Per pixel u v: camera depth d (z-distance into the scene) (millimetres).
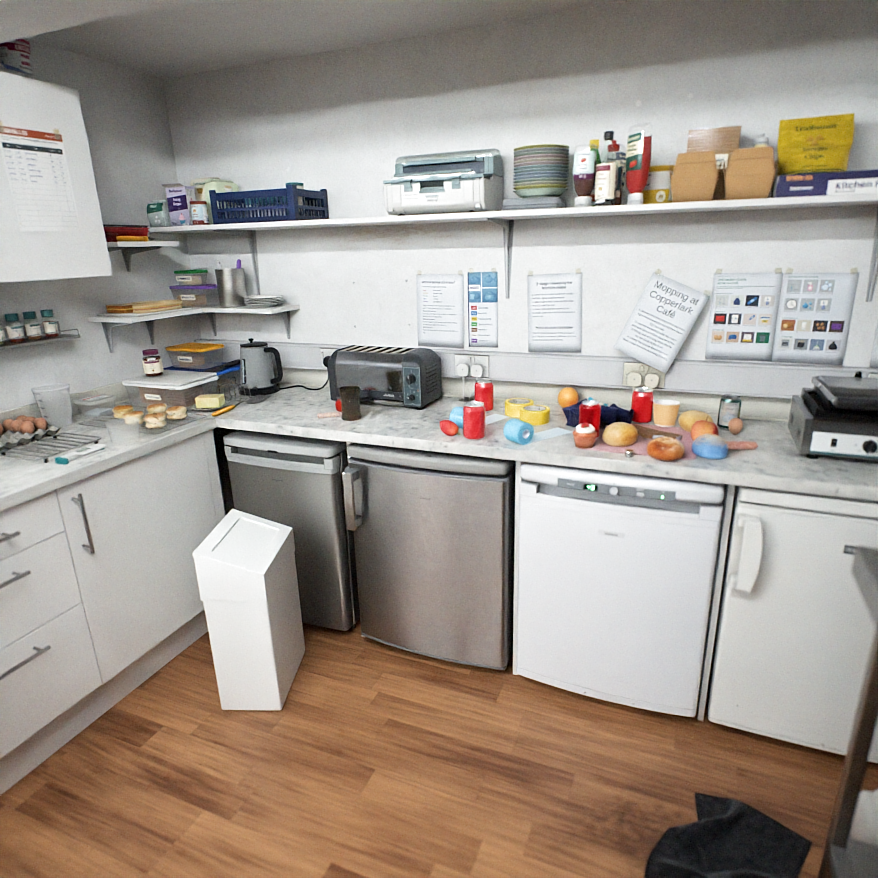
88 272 2088
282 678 2086
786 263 1973
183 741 1956
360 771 1827
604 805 1696
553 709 2050
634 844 1585
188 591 2316
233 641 1988
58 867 1564
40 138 1895
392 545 2170
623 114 2026
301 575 2404
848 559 1615
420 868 1538
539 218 2228
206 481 2348
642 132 1799
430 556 2115
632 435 1855
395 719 2024
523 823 1650
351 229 2531
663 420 2053
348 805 1717
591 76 2029
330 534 2292
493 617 2112
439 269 2434
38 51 2169
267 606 1944
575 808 1690
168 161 2734
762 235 1976
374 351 2420
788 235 1949
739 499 1709
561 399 2294
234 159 2646
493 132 2201
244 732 1986
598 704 2066
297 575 2412
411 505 2082
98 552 1935
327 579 2364
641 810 1678
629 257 2150
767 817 1644
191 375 2563
